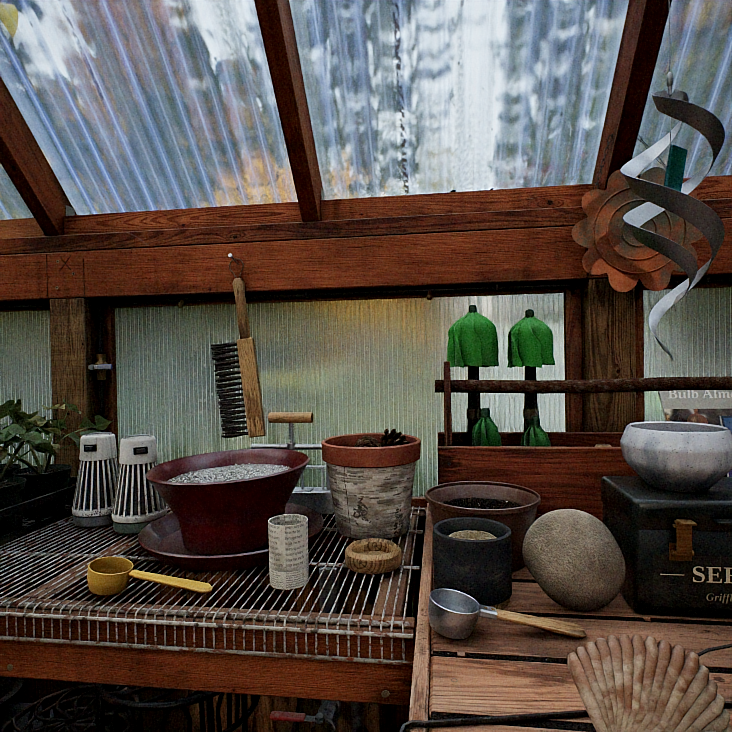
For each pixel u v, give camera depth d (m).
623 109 0.927
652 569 0.611
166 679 0.659
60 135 1.144
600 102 1.017
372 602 1.130
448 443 0.917
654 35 0.844
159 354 1.266
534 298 1.143
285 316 1.221
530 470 0.886
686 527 0.594
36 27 1.001
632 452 0.656
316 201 1.112
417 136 1.080
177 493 0.786
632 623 0.596
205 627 0.650
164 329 1.263
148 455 0.969
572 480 0.877
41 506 0.995
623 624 0.594
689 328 1.101
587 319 1.073
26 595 0.733
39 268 1.230
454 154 1.100
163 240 1.186
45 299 1.241
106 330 1.263
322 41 0.974
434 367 1.176
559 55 0.968
